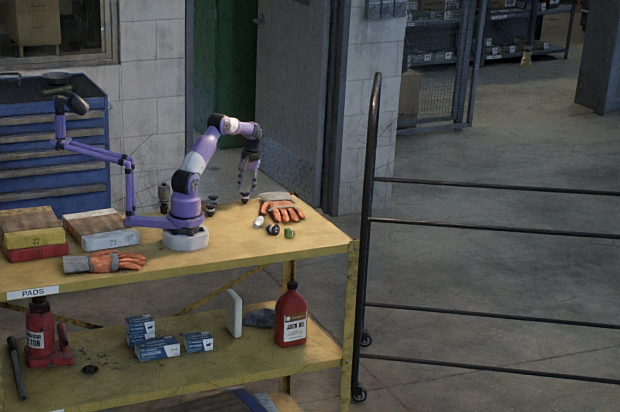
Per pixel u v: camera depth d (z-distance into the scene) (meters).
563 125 8.064
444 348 4.755
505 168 7.118
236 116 7.430
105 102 4.951
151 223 3.365
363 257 4.082
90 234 3.382
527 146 7.574
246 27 7.224
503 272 5.536
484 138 7.756
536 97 8.829
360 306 4.159
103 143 5.000
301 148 6.410
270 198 3.750
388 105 6.135
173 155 5.775
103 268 3.199
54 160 4.945
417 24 9.449
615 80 8.295
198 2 7.397
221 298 5.213
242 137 7.503
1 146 4.835
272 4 6.523
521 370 4.139
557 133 7.870
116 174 5.698
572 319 5.041
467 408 4.288
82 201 5.065
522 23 10.376
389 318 5.026
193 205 3.335
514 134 7.849
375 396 4.362
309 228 3.551
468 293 5.293
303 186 6.447
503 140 7.710
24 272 3.200
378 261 5.654
